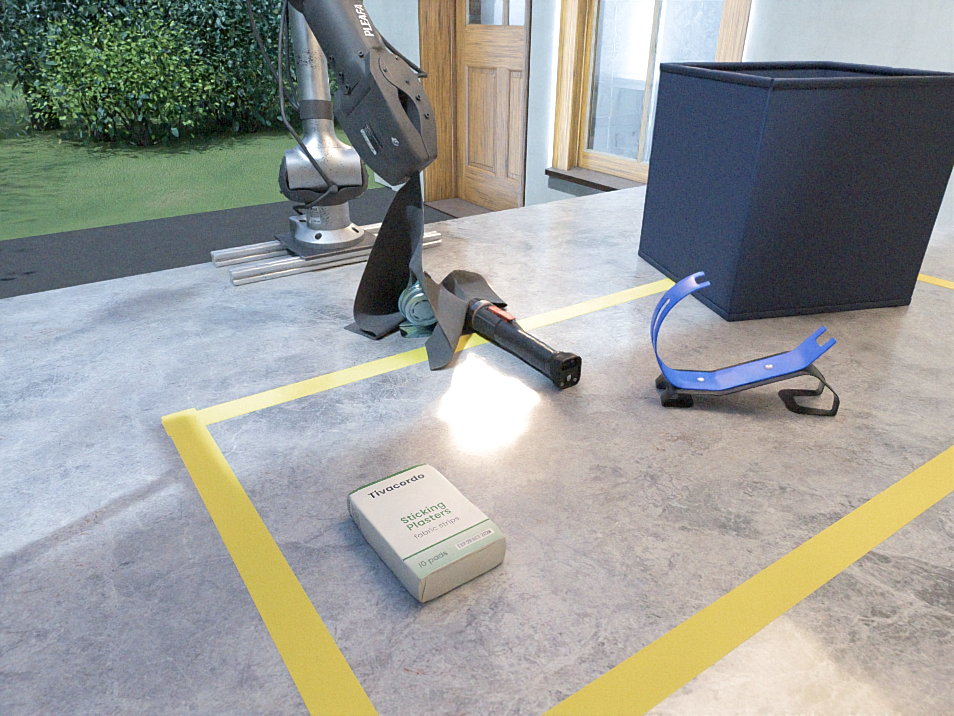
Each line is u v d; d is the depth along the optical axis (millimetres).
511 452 584
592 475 555
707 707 370
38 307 866
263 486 541
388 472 558
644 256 1037
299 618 422
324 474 555
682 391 645
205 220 4270
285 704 370
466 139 4480
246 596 439
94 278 3333
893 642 408
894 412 645
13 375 704
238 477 551
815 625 420
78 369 717
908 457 579
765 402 661
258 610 428
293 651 401
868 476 555
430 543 447
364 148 753
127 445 591
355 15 724
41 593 440
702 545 482
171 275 974
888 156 775
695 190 877
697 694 377
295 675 386
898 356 751
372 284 816
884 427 621
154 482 545
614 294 914
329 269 999
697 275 625
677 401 659
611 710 368
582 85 3260
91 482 544
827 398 668
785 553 476
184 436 603
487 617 424
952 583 451
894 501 527
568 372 680
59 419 628
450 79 4384
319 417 633
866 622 422
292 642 406
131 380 696
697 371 681
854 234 814
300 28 940
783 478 552
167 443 594
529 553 475
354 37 721
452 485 503
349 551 476
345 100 748
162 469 560
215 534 491
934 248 1100
